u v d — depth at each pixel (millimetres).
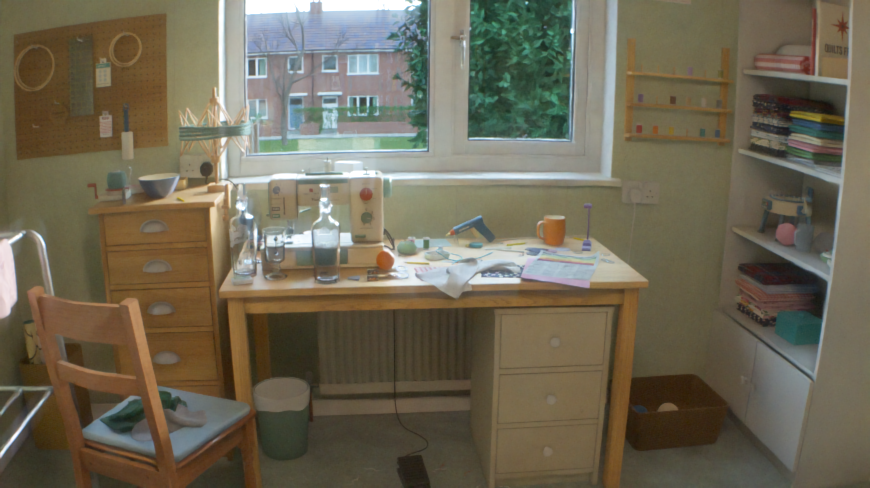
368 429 3024
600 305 2426
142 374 1687
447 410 3192
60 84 2542
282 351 3032
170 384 2620
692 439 2891
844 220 2233
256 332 2797
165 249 2463
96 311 1651
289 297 2264
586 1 2885
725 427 3061
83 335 1680
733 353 2985
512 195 2945
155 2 2518
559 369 2482
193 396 2181
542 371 2476
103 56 2536
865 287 2323
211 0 2550
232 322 2250
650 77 2854
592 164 3095
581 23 2914
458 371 3052
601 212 3012
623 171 2967
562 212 2992
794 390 2516
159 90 2614
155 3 2520
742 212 3014
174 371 2607
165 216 2427
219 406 2124
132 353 1668
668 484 2642
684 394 3164
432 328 2979
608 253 2678
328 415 3133
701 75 2873
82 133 2619
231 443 2086
